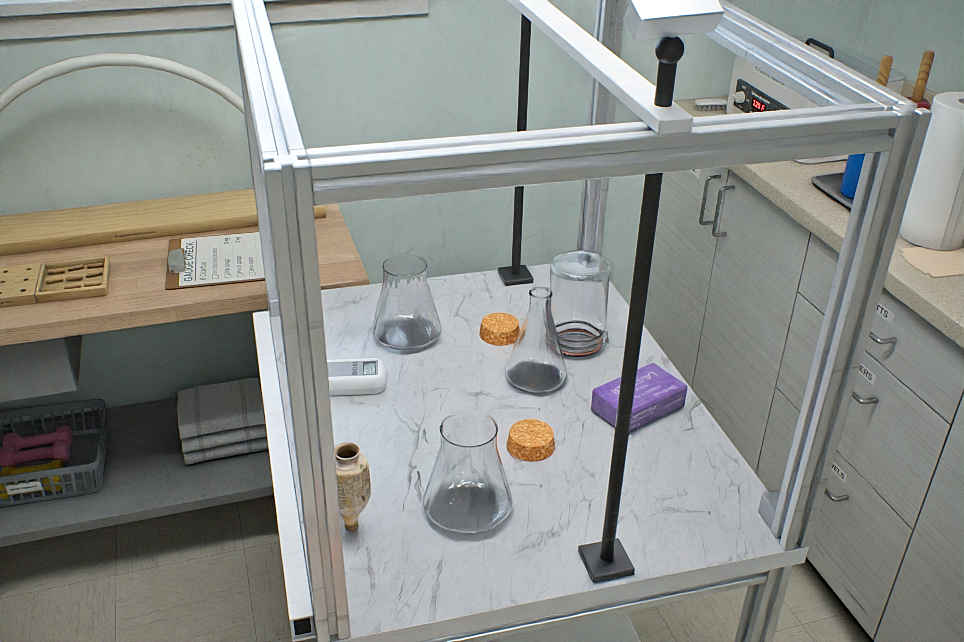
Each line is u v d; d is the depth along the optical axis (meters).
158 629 2.176
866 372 1.948
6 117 2.109
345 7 2.194
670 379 1.577
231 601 2.248
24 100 2.102
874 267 1.087
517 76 2.425
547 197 2.642
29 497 2.240
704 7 0.891
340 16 2.202
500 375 1.655
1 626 2.175
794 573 2.355
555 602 1.245
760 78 2.329
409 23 2.271
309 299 0.910
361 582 1.255
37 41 2.048
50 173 2.201
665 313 2.790
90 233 2.113
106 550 2.377
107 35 2.084
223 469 2.341
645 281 1.043
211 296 1.952
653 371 1.595
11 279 1.952
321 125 2.337
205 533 2.432
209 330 2.541
